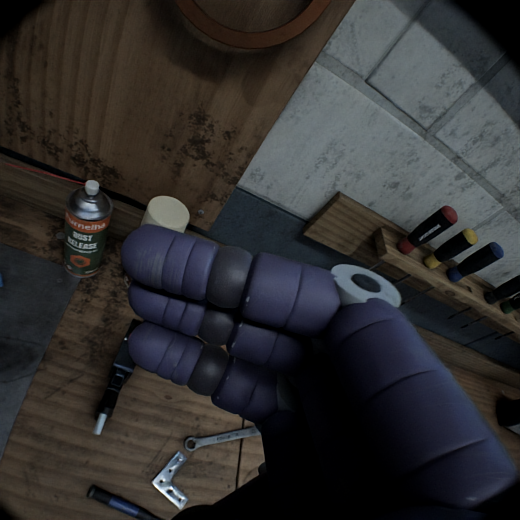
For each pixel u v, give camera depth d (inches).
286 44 12.13
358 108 14.79
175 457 17.35
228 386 3.27
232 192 19.93
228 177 18.03
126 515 14.68
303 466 2.75
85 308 19.58
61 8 11.06
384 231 19.80
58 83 14.04
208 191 19.01
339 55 12.93
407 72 13.03
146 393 18.69
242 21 11.55
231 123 15.33
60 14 11.29
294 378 3.30
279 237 22.88
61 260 20.40
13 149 17.41
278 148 17.11
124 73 13.60
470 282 23.06
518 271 23.01
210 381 3.30
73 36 12.18
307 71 12.96
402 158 16.70
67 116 15.54
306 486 2.60
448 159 16.36
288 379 3.38
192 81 13.76
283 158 17.59
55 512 13.16
